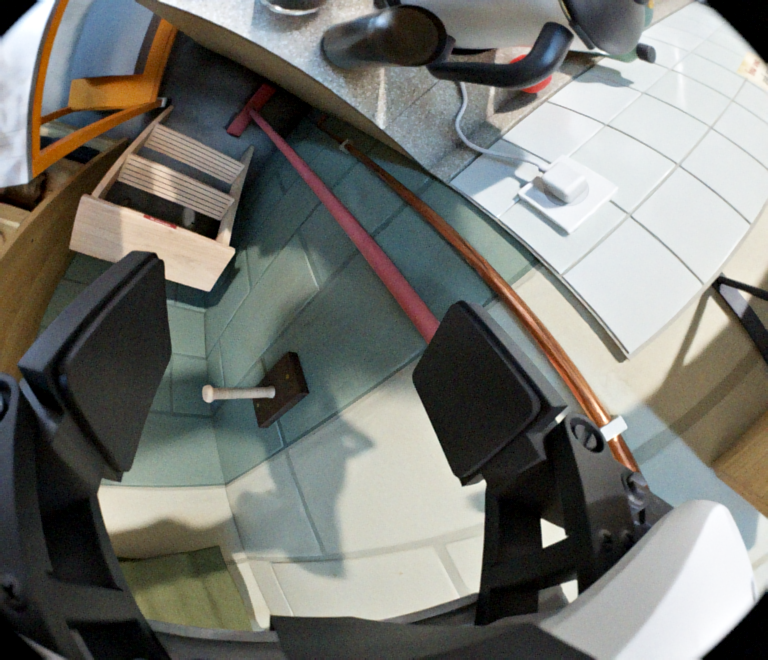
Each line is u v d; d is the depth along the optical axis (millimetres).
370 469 355
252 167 1011
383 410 364
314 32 175
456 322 70
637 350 183
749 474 54
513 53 230
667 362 167
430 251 369
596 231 220
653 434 161
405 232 406
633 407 181
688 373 150
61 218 421
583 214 224
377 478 344
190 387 767
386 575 287
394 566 285
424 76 252
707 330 142
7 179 116
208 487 599
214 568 399
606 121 209
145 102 483
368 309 421
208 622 276
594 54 180
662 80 136
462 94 281
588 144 227
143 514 426
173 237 564
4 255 204
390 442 345
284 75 355
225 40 228
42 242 355
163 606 252
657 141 165
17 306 300
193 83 617
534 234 266
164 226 532
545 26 88
